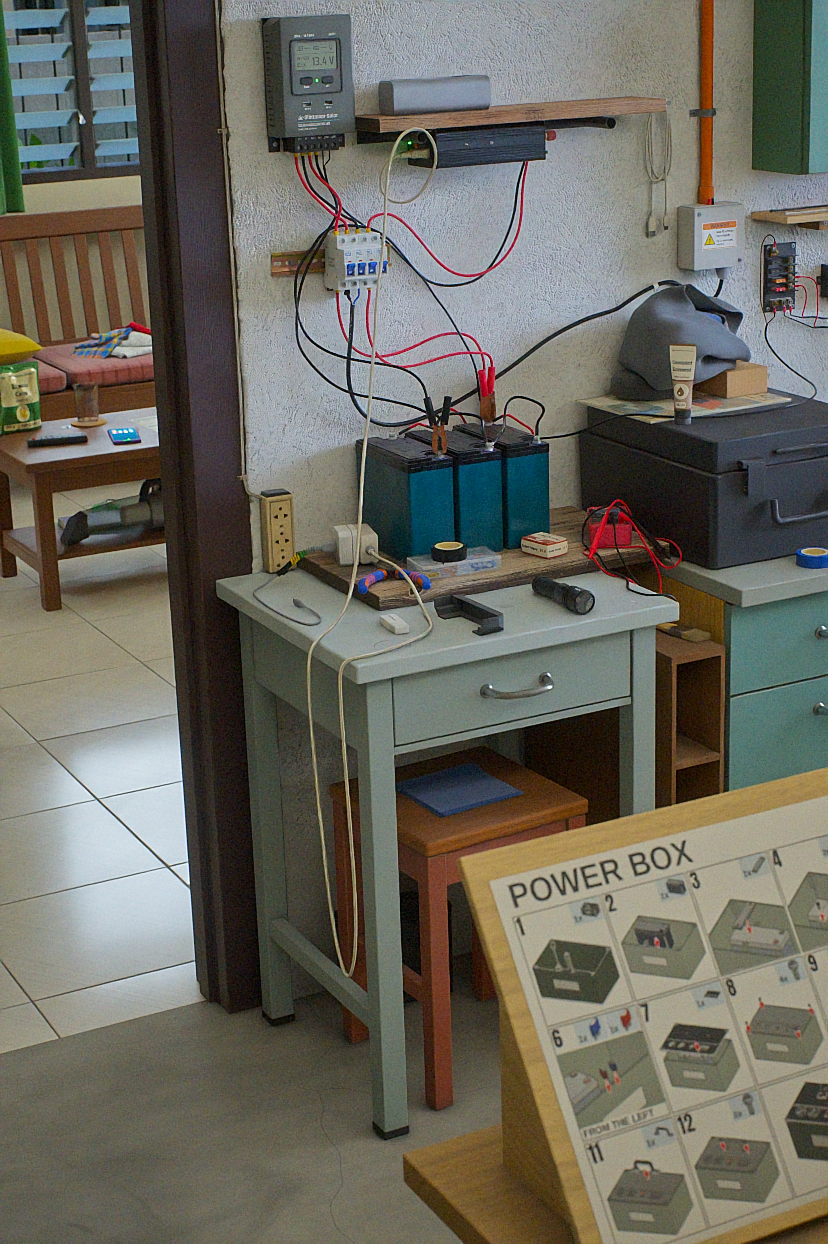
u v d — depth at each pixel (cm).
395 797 297.2
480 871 140.0
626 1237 134.9
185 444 323.9
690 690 327.4
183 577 332.7
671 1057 140.4
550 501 353.7
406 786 324.8
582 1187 135.0
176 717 489.8
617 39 337.2
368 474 330.0
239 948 348.3
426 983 314.1
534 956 139.3
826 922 148.3
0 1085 330.7
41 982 364.0
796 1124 142.0
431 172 317.0
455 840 307.9
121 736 479.0
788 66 341.9
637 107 330.4
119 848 418.3
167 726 484.2
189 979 363.4
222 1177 303.7
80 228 731.6
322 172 319.6
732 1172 139.1
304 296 323.5
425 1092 321.0
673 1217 136.5
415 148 321.6
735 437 320.2
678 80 344.5
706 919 144.9
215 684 333.8
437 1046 316.1
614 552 326.3
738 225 350.9
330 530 335.8
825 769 152.8
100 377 682.3
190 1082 329.8
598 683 308.8
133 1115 320.9
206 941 351.6
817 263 366.6
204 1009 352.7
